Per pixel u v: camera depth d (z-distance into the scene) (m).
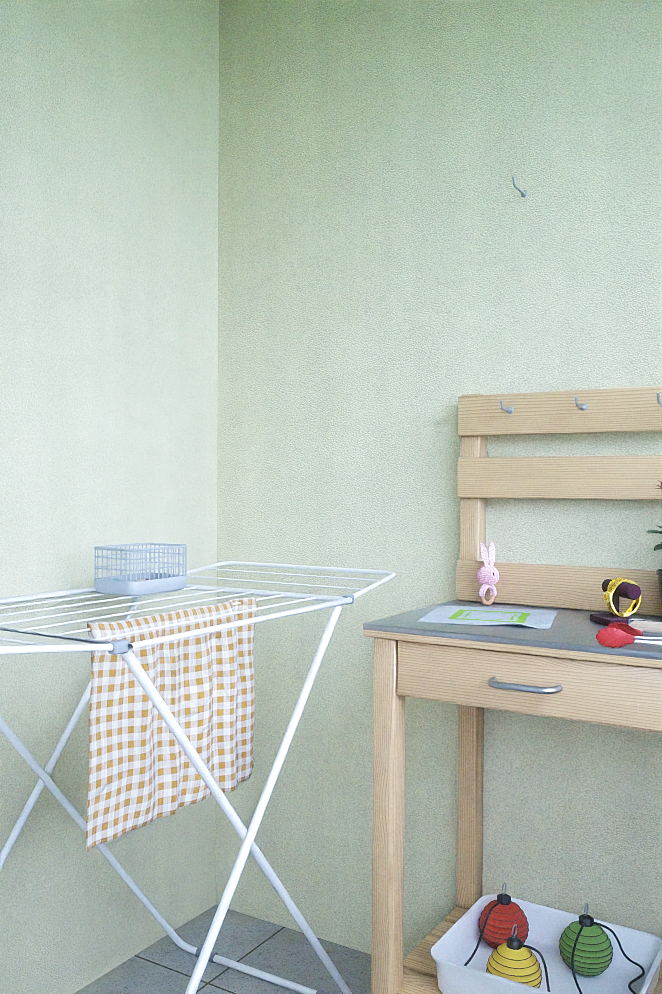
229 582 2.303
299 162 2.171
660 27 1.729
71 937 1.921
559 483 1.773
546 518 1.861
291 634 2.204
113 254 1.993
